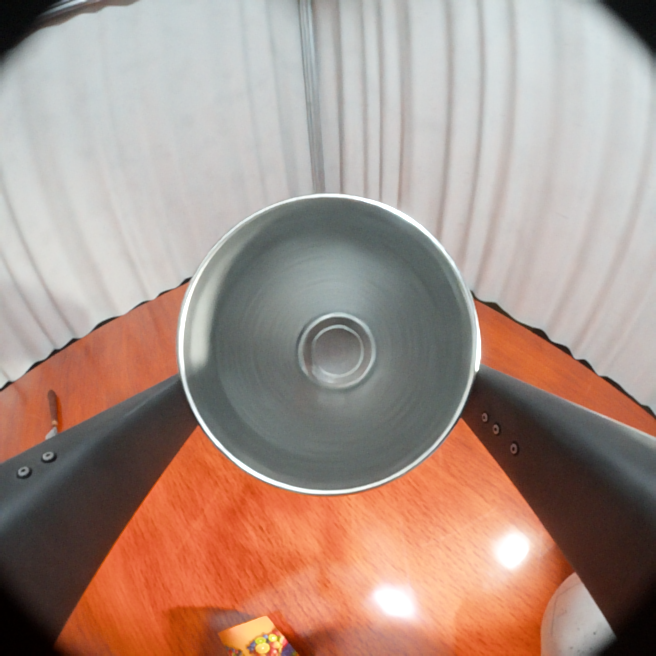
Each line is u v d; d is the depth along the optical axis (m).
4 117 0.212
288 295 0.144
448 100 0.470
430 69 0.445
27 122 0.278
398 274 0.106
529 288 0.536
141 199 0.614
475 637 0.160
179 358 0.077
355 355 0.204
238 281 0.099
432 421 0.080
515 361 0.501
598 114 0.238
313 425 0.123
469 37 0.323
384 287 0.127
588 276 0.406
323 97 0.729
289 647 0.161
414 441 0.080
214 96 0.579
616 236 0.328
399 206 0.758
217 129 0.646
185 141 0.614
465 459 0.366
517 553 0.237
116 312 0.711
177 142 0.593
